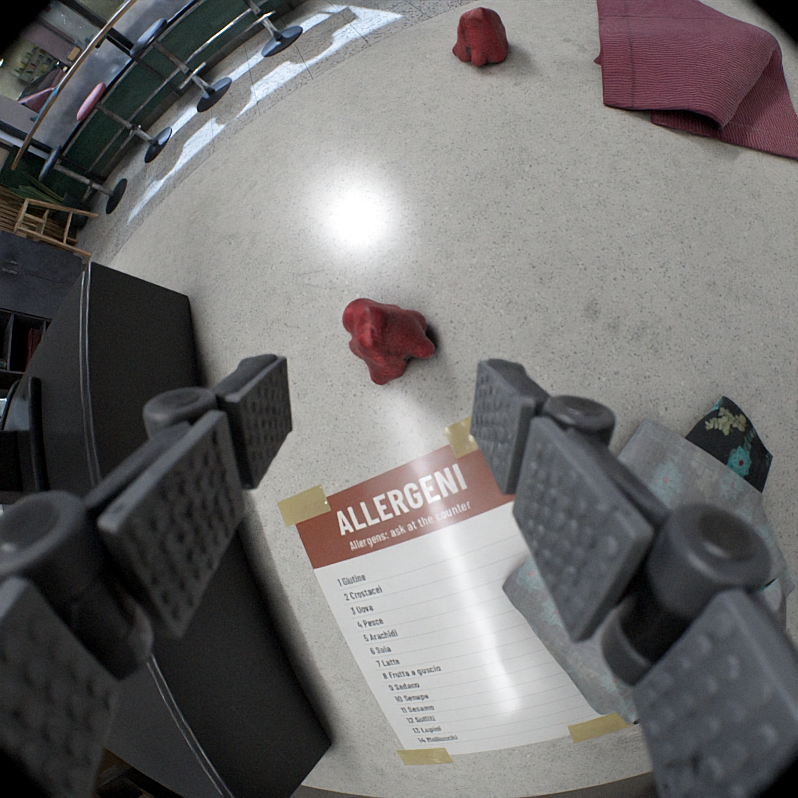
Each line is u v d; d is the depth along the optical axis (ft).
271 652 0.679
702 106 0.403
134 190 7.051
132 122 6.993
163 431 0.181
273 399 0.289
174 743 0.430
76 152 6.689
